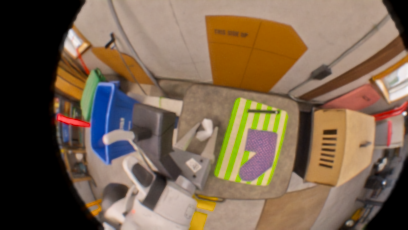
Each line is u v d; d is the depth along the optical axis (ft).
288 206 2.808
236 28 1.295
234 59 1.965
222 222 2.549
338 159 0.883
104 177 2.048
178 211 0.263
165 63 2.464
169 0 0.817
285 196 2.927
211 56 1.943
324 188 2.999
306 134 1.690
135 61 2.066
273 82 2.546
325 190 2.970
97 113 0.912
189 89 1.293
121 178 2.402
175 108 1.875
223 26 1.280
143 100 1.842
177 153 0.572
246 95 1.331
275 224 2.550
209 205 2.696
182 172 0.472
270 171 1.148
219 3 0.952
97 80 1.367
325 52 1.318
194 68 2.669
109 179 2.143
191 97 1.274
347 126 0.892
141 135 0.203
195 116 1.232
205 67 2.577
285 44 1.407
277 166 1.173
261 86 2.838
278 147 1.219
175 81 3.568
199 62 2.370
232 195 1.055
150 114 0.248
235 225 2.535
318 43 1.209
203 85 1.321
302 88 2.851
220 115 1.257
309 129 1.623
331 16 0.682
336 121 1.085
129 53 1.856
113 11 0.429
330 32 0.917
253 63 2.001
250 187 1.095
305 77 2.258
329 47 1.178
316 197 2.891
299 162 1.687
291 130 1.282
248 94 1.336
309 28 1.027
